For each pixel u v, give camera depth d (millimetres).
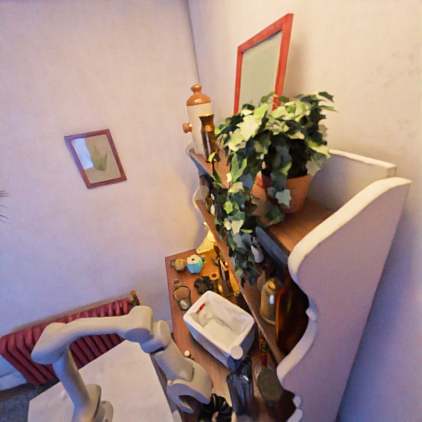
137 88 1137
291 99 483
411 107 268
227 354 690
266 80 471
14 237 1303
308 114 321
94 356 1666
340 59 344
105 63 1059
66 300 1586
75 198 1295
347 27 320
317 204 414
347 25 319
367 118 325
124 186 1338
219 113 993
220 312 873
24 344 1454
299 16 402
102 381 875
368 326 429
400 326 360
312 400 492
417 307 324
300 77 439
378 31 282
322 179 394
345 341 406
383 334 398
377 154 324
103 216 1386
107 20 995
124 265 1583
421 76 250
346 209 276
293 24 421
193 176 1425
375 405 467
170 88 1175
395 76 276
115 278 1612
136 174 1326
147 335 556
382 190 261
